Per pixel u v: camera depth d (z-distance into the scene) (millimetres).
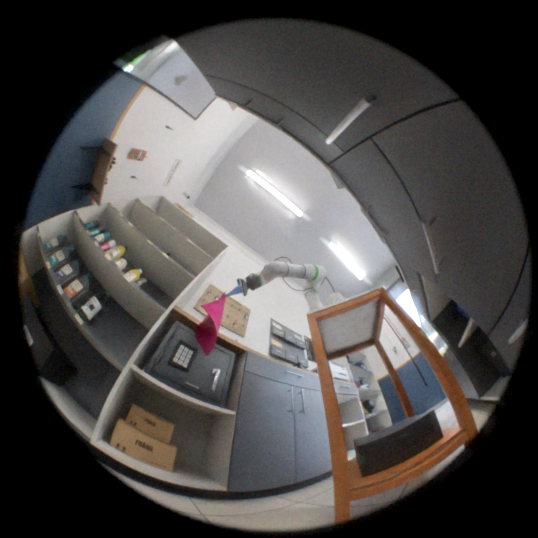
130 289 528
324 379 310
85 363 204
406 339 1782
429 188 127
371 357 2175
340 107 123
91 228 460
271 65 72
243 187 2165
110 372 313
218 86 170
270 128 1644
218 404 440
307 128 251
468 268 121
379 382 1702
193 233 1501
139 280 779
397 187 207
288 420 525
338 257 2751
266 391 615
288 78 100
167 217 1389
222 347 693
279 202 2292
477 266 91
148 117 389
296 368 911
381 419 1061
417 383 1127
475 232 72
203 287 1338
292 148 1829
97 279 510
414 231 264
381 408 1203
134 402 312
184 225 1450
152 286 900
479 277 91
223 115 1064
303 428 515
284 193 2217
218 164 1934
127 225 686
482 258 72
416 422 112
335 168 361
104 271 478
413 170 131
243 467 219
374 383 1610
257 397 558
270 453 323
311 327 489
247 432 377
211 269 1330
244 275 2054
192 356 534
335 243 2616
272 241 2628
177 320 674
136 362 356
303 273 995
